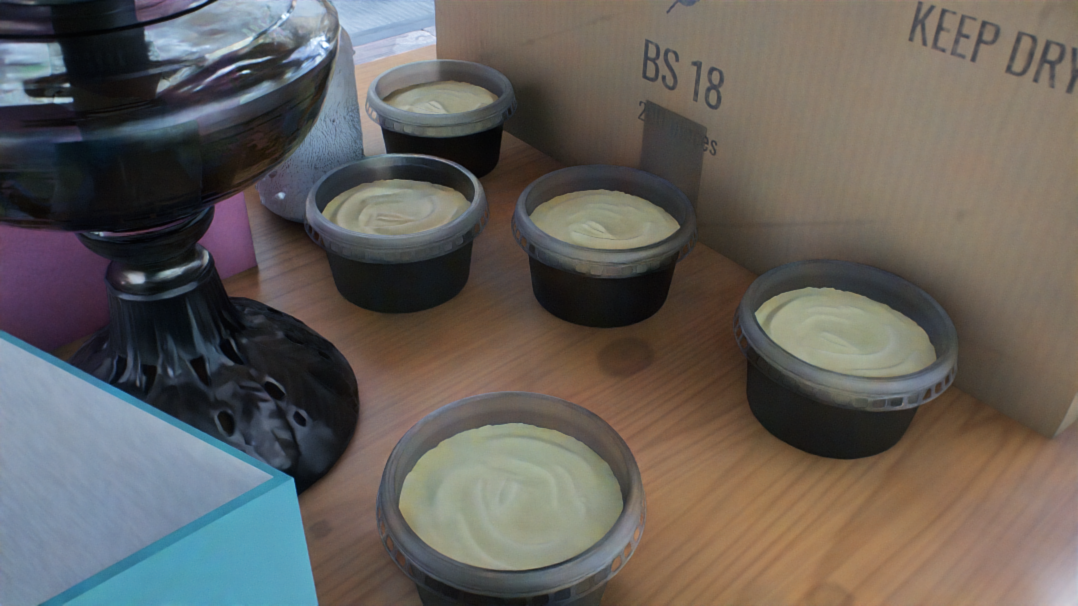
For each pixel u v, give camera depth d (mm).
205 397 394
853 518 404
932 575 381
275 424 403
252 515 54
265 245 565
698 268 554
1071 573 383
